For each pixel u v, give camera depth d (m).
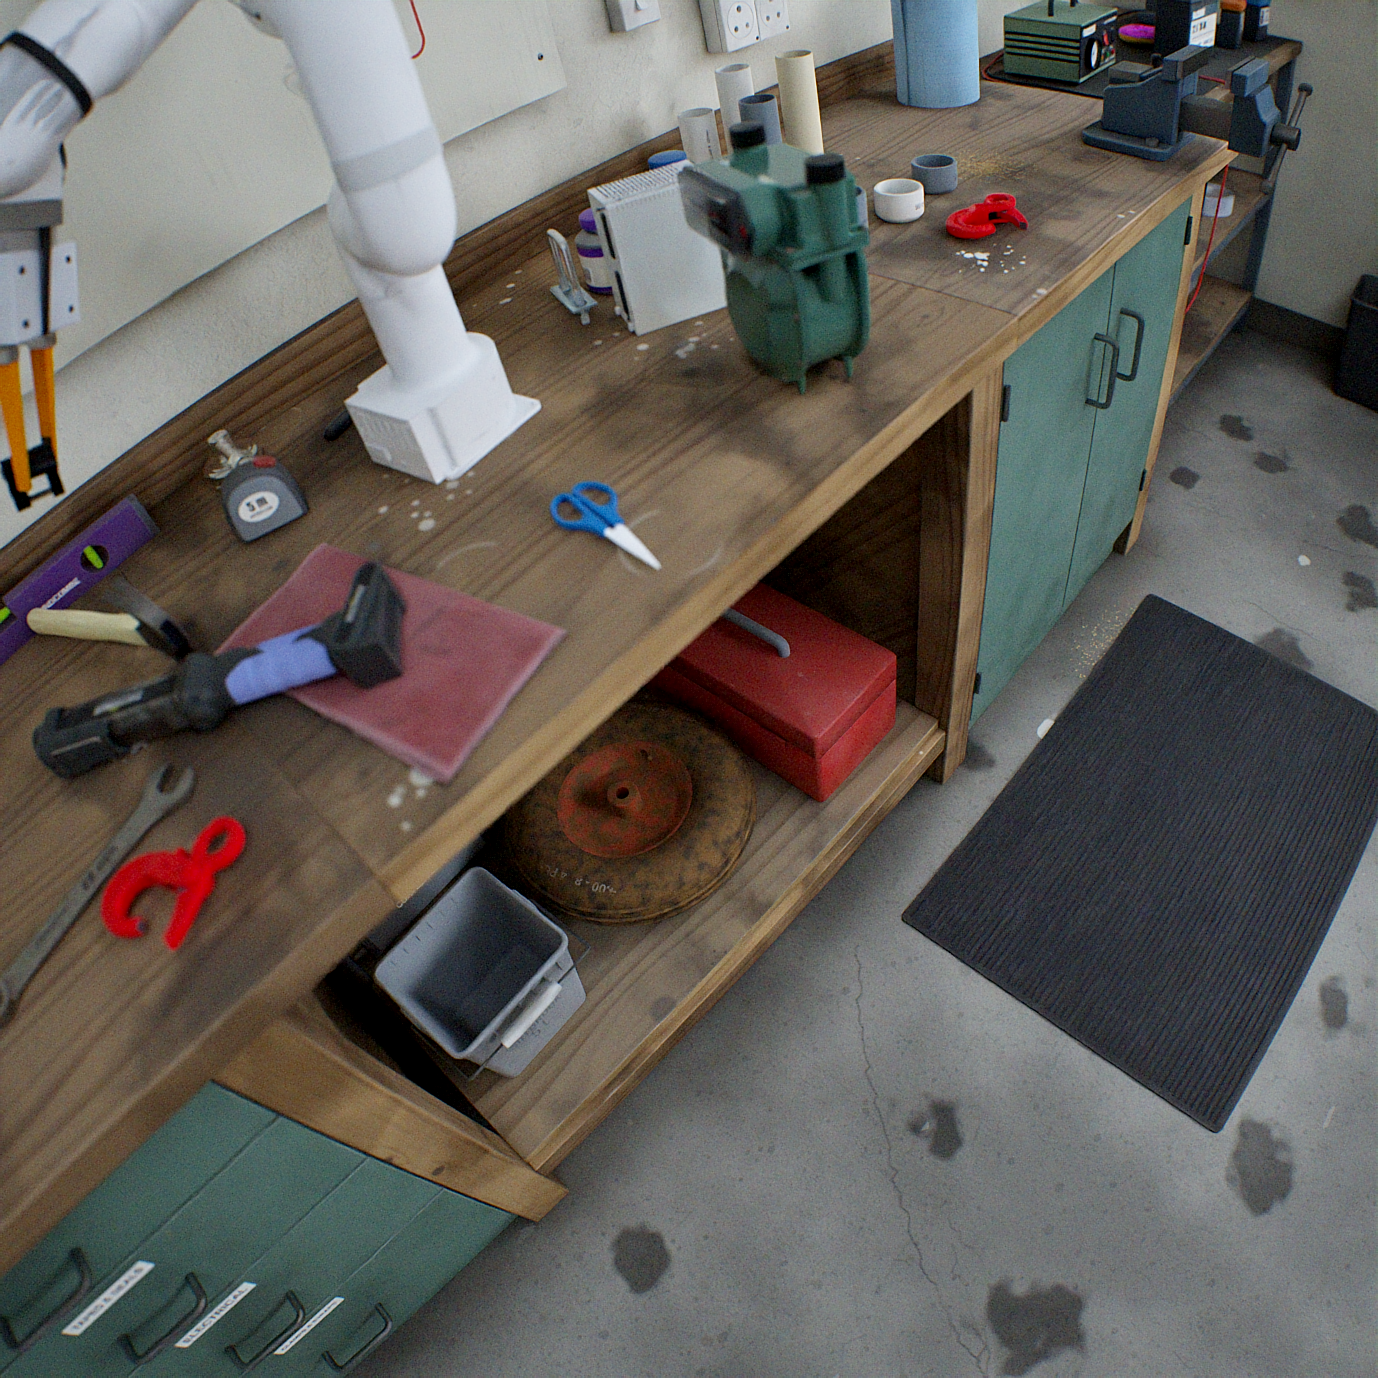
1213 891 1.325
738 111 1.107
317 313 0.985
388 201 0.589
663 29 1.088
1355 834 1.318
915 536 1.254
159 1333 0.694
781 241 0.688
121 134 0.696
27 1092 0.516
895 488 1.215
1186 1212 1.053
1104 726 1.556
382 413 0.796
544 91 0.993
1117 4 1.847
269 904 0.578
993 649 1.402
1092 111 1.210
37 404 0.634
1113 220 0.954
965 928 1.387
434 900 1.399
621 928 1.312
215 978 0.550
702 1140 1.268
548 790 1.380
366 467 0.882
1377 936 1.210
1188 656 1.610
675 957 1.269
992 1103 1.216
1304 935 1.242
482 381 0.812
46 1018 0.551
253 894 0.586
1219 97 1.322
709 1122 1.283
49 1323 0.527
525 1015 1.061
